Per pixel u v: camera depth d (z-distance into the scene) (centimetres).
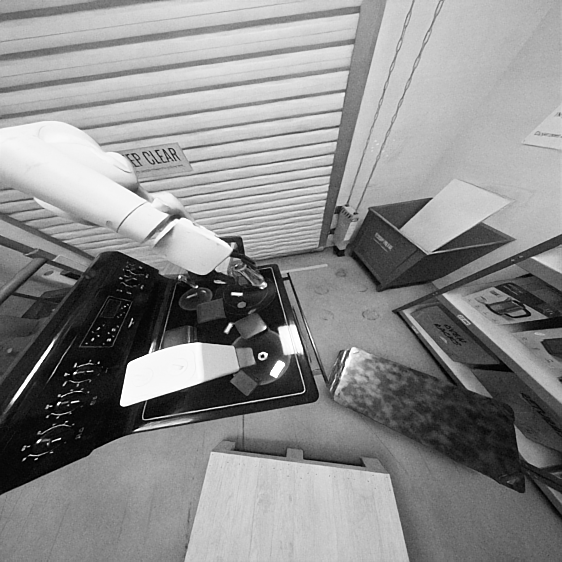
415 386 86.6
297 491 79.8
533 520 76.1
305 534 71.9
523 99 84.6
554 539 72.7
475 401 80.6
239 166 106.7
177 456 100.7
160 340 61.3
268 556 69.4
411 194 155.7
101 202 17.6
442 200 129.1
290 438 101.2
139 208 19.7
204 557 70.6
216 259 28.4
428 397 83.3
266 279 76.1
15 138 13.8
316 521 73.8
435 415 78.7
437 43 75.9
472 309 91.0
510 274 107.7
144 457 101.8
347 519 73.4
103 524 86.7
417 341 130.4
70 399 33.9
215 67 70.1
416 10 67.3
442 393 83.8
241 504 78.8
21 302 188.5
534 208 91.0
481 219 110.0
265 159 105.2
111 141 86.3
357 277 177.5
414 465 89.8
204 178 110.0
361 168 124.9
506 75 87.6
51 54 62.3
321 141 100.9
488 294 83.3
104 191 17.6
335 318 149.4
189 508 87.5
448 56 80.1
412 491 84.4
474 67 84.9
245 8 59.3
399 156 121.0
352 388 88.6
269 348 55.7
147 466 99.1
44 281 190.4
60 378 35.3
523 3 69.7
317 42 68.1
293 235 176.9
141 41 62.6
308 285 176.6
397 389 86.5
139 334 57.3
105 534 84.6
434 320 114.0
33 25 56.3
